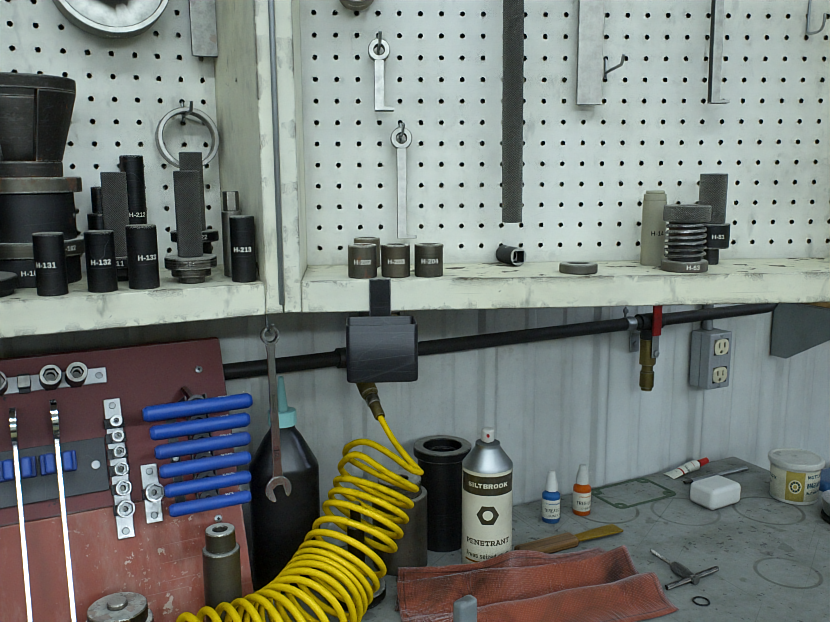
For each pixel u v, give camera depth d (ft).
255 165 2.772
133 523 2.968
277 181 2.740
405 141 3.142
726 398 4.992
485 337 3.932
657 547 3.798
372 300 2.847
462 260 3.322
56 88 2.631
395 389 3.935
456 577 3.320
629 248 3.371
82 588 2.859
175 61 3.120
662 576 3.532
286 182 2.757
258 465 3.310
